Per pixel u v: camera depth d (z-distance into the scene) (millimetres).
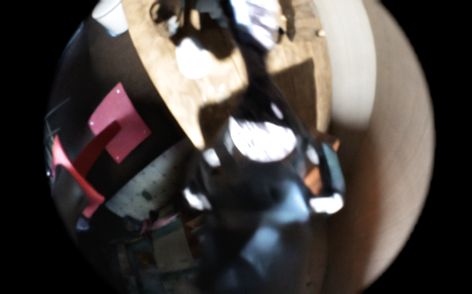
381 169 235
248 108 103
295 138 136
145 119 817
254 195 81
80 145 449
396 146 150
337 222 618
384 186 197
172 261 615
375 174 275
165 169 1078
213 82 210
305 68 300
